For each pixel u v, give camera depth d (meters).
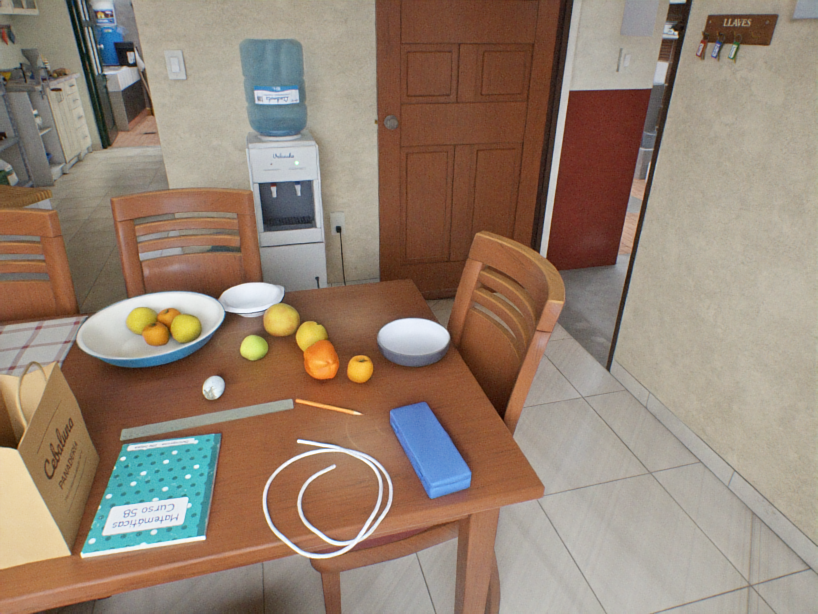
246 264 1.699
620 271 3.517
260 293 1.479
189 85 2.499
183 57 2.443
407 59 2.500
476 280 1.363
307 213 2.632
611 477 1.928
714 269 1.843
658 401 2.193
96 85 6.393
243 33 2.461
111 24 8.175
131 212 1.601
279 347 1.278
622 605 1.505
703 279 1.895
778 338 1.637
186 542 0.801
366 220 3.025
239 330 1.346
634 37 2.940
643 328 2.239
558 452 2.037
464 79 2.591
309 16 2.498
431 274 3.038
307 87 2.633
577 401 2.311
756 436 1.756
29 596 0.727
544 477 1.925
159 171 5.690
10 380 0.823
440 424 0.988
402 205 2.826
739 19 1.618
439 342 1.283
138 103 8.498
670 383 2.119
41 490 0.731
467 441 0.998
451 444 0.940
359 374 1.130
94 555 0.779
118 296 3.142
